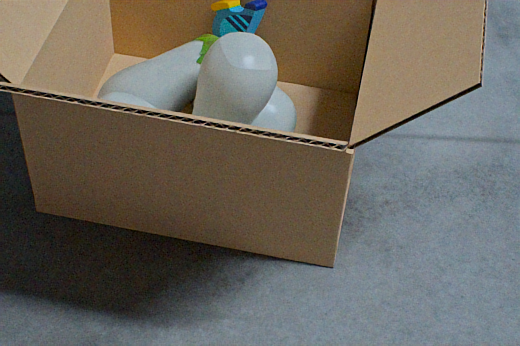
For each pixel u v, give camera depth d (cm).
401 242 94.3
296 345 85.5
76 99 69.3
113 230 93.6
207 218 89.9
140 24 106.4
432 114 107.3
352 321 87.5
